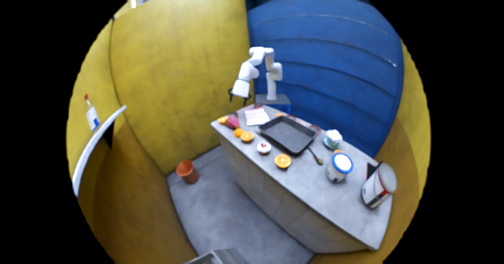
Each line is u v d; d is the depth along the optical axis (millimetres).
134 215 350
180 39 811
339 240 285
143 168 870
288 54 1111
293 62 1138
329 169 410
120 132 605
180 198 1213
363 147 873
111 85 441
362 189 301
